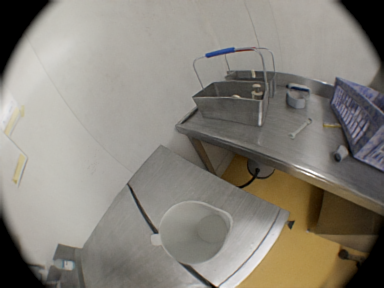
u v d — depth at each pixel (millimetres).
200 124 455
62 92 116
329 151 127
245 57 508
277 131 275
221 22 338
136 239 190
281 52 295
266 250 99
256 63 493
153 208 268
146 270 112
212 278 88
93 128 273
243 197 207
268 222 140
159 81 420
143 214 259
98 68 195
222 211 204
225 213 198
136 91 363
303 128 226
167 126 543
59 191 148
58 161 155
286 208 606
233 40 436
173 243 178
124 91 325
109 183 374
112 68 240
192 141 573
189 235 186
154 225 227
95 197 313
